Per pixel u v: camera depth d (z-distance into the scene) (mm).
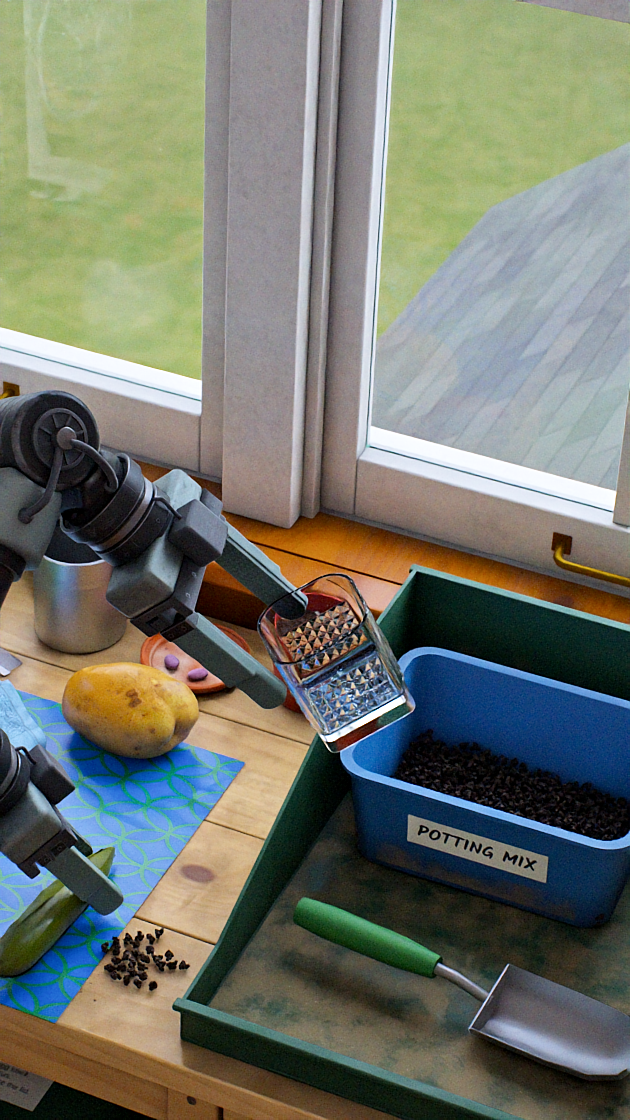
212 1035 1847
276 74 2039
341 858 2031
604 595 2223
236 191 2116
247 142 2086
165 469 2364
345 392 2236
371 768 2034
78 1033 1872
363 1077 1792
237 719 2180
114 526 1713
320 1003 1896
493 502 2232
